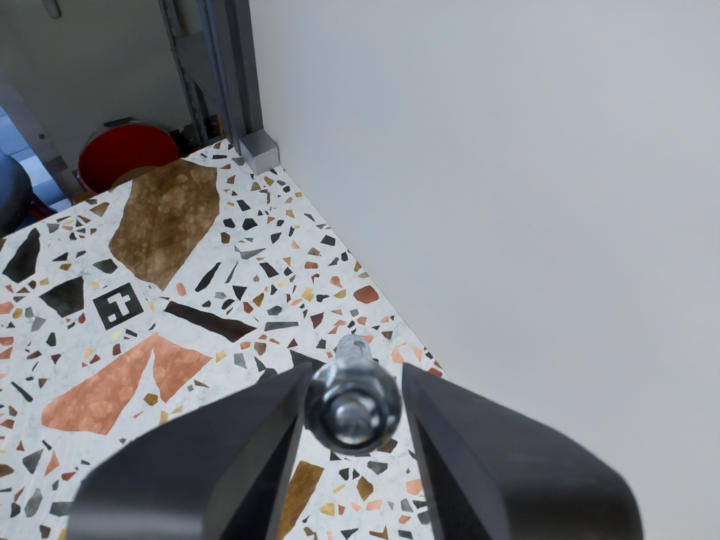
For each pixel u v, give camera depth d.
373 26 0.331
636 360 0.280
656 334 0.258
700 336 0.235
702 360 0.241
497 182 0.306
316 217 0.611
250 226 0.597
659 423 0.289
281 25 0.445
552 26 0.220
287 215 0.609
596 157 0.235
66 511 0.434
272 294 0.556
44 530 0.425
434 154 0.347
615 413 0.319
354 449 0.116
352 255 0.590
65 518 0.431
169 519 0.065
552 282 0.309
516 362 0.394
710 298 0.220
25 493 0.437
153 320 0.528
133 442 0.080
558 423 0.386
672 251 0.225
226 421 0.092
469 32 0.263
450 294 0.431
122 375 0.497
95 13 1.227
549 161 0.262
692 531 0.311
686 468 0.288
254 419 0.094
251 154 0.605
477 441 0.084
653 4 0.180
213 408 0.098
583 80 0.221
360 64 0.368
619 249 0.251
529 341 0.363
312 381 0.126
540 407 0.397
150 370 0.502
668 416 0.280
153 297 0.541
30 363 0.494
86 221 0.580
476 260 0.370
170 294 0.545
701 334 0.234
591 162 0.239
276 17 0.445
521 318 0.357
